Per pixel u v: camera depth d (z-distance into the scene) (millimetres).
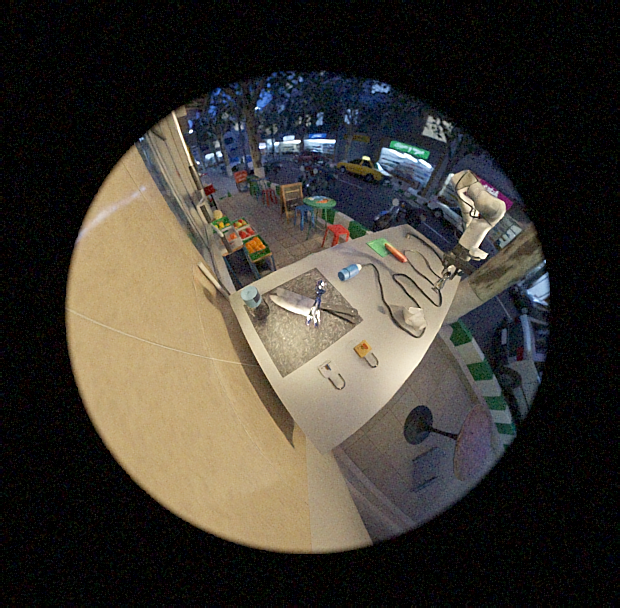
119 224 78
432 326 446
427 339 421
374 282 529
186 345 187
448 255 320
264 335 411
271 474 141
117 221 73
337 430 295
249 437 183
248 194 3723
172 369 128
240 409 228
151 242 167
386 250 638
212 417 144
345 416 314
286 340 407
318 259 573
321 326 431
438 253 716
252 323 427
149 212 163
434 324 451
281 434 299
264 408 335
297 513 88
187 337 202
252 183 3195
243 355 469
